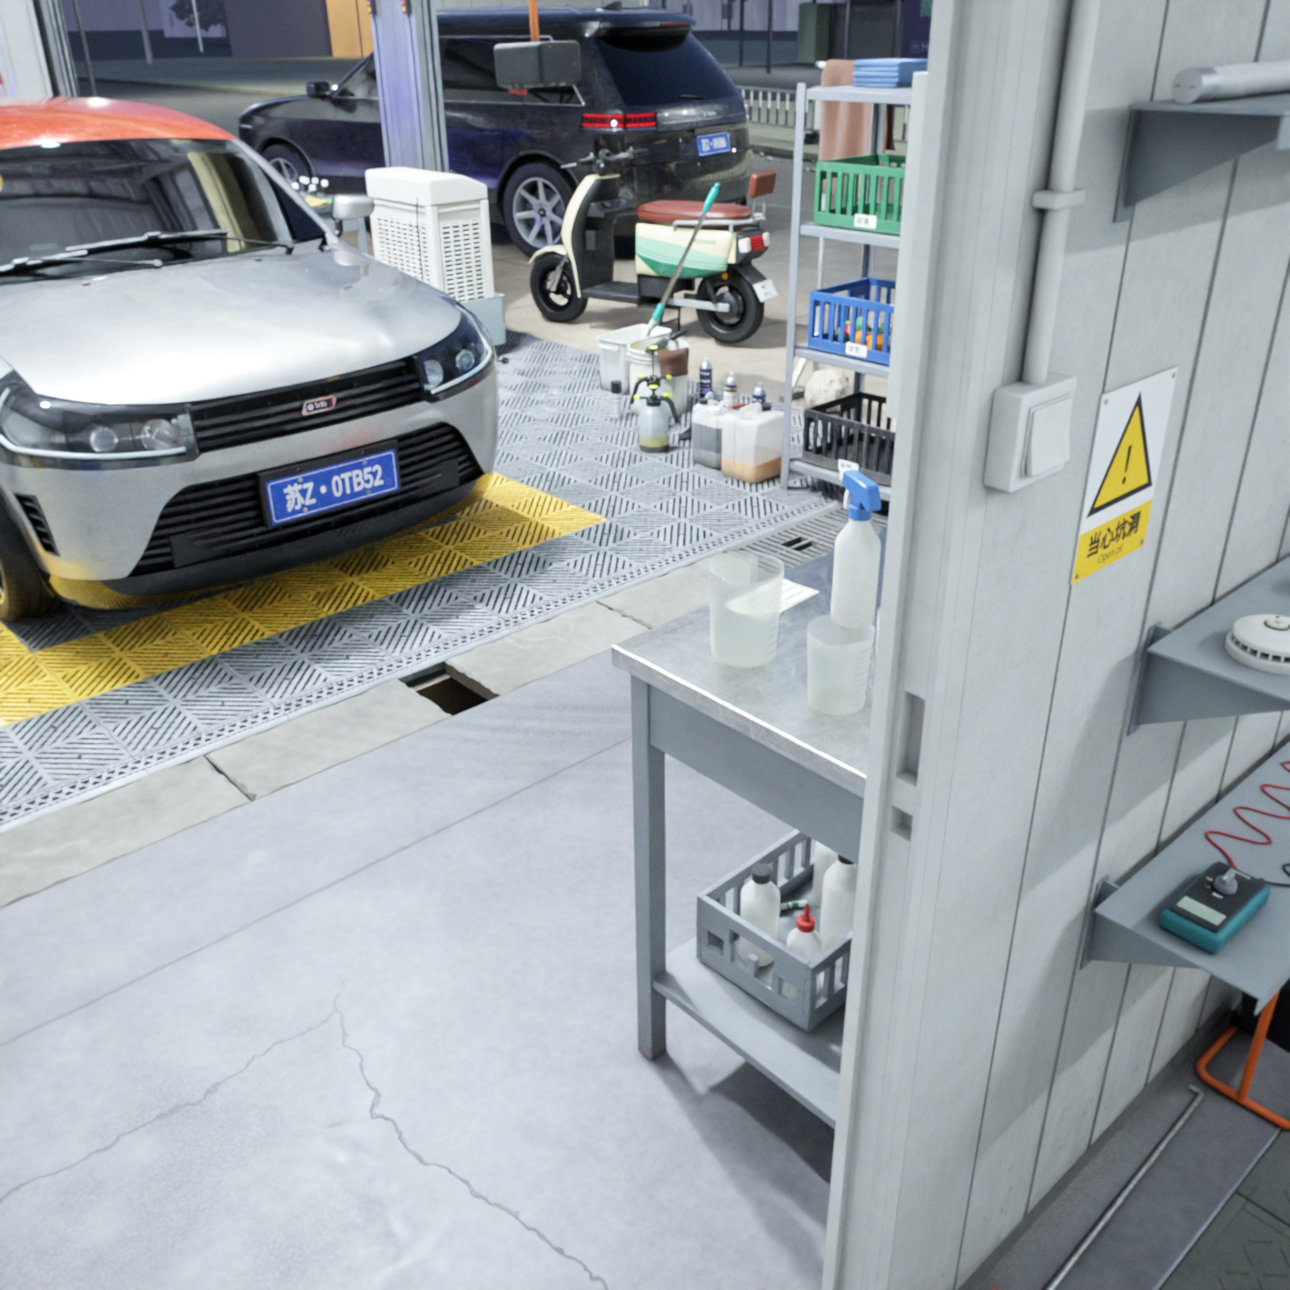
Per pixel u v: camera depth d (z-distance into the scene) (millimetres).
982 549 1100
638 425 5679
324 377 3625
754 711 1686
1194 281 1204
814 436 4730
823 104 5499
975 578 1109
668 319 7621
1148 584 1392
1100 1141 2034
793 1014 2031
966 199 942
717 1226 1934
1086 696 1370
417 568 4247
